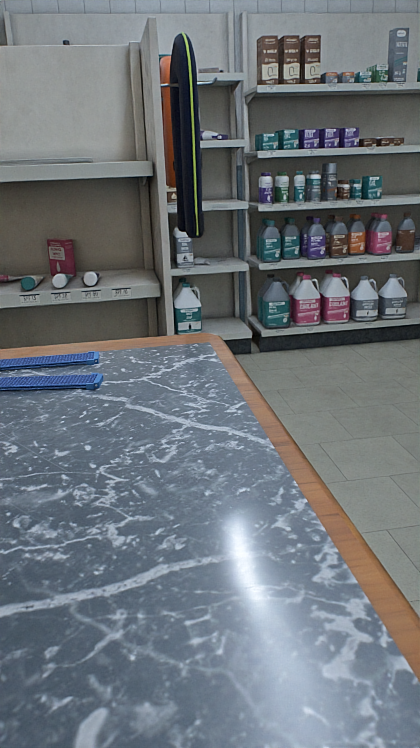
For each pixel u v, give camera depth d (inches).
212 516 10.63
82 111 65.16
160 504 11.07
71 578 9.17
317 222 134.44
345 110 140.34
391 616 8.24
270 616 8.25
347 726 6.61
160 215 57.41
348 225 140.86
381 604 8.46
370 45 136.79
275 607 8.41
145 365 18.79
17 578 9.22
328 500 11.08
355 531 10.20
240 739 6.51
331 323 140.35
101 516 10.77
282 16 131.88
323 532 10.06
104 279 64.86
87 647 7.84
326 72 124.37
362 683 7.15
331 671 7.33
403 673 7.26
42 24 124.78
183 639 7.91
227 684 7.20
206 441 13.51
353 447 92.60
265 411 15.12
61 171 56.35
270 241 133.49
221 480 11.83
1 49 62.09
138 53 62.63
